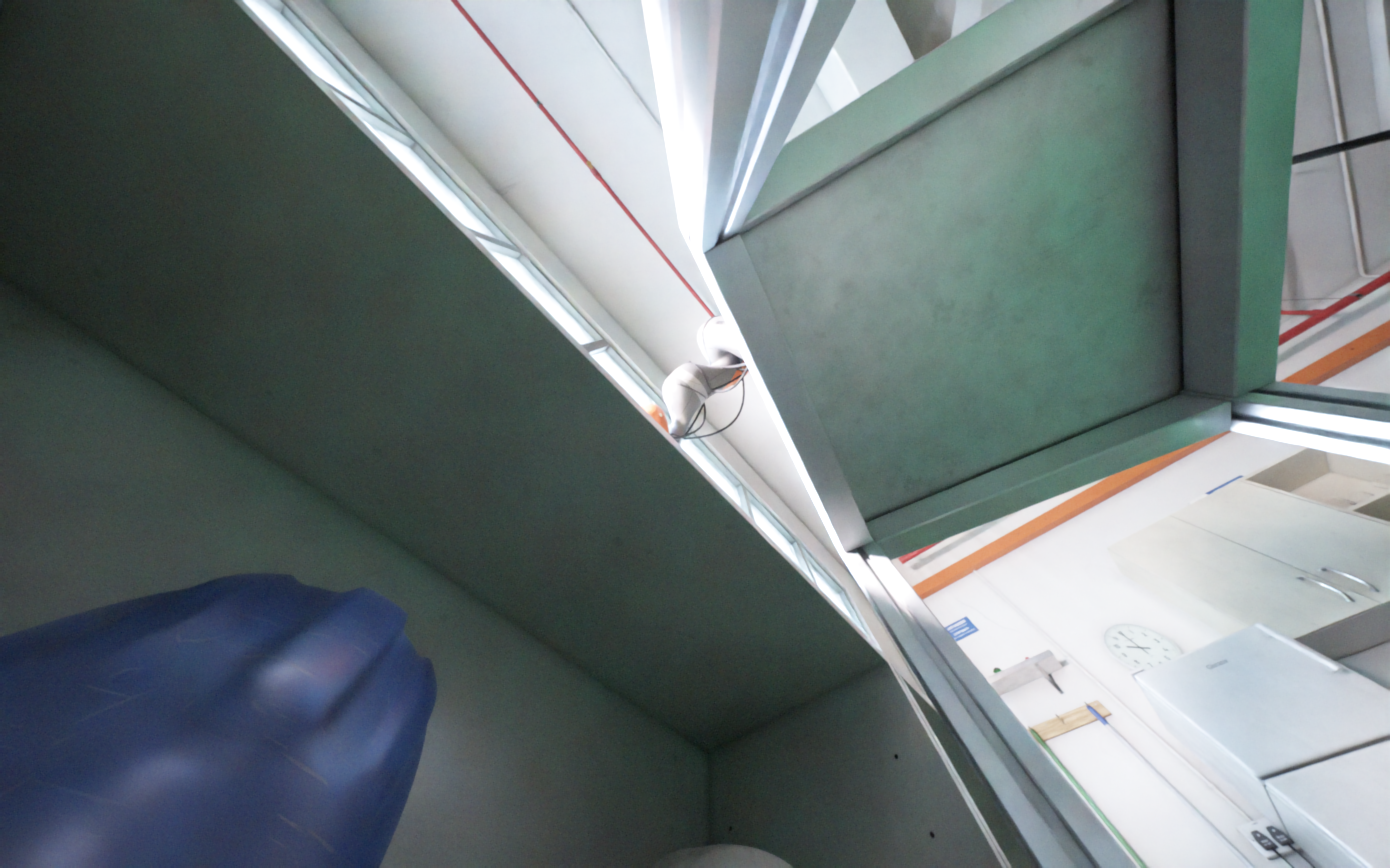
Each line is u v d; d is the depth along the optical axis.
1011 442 0.369
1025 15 0.220
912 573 3.174
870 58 1.877
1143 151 0.277
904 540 0.370
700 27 0.063
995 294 0.315
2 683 0.093
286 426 0.348
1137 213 0.292
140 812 0.086
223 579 0.144
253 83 0.251
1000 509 0.356
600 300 2.584
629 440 0.354
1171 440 0.328
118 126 0.260
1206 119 0.254
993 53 0.226
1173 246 0.301
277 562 0.315
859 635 0.458
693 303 2.593
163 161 0.268
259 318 0.310
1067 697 2.002
